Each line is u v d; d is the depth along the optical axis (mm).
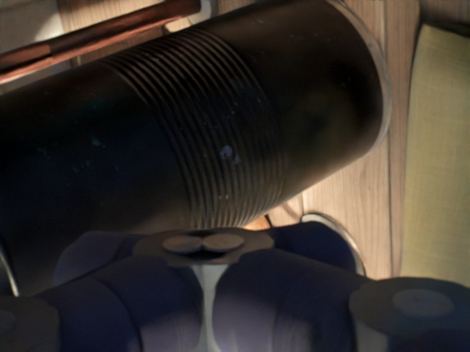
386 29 323
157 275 115
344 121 316
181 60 289
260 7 333
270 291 110
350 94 317
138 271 115
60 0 437
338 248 132
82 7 440
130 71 281
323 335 101
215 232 134
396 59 324
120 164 252
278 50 305
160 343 110
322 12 330
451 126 296
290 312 106
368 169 366
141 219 255
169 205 262
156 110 268
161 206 260
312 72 307
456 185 310
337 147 320
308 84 304
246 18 321
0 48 425
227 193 281
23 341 93
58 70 454
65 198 240
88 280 112
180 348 113
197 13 433
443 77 284
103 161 250
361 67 322
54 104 260
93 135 253
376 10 323
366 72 323
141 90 272
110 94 267
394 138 343
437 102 293
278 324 106
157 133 263
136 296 110
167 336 111
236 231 134
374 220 376
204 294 120
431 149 310
